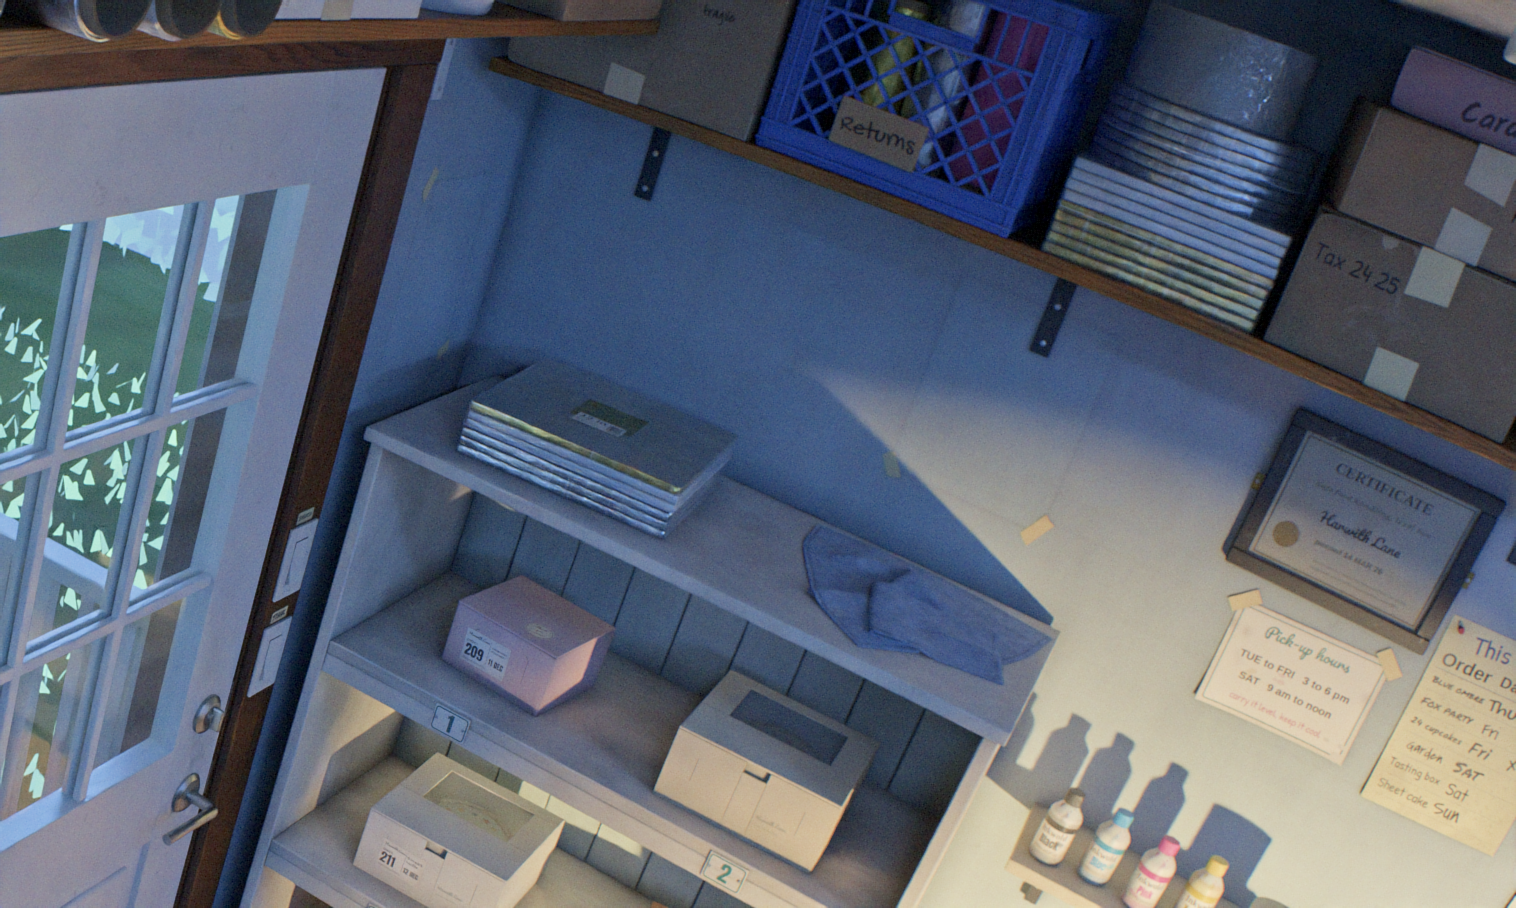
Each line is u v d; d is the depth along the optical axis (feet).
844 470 7.516
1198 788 6.814
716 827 7.153
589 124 7.833
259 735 8.487
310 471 7.599
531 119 7.992
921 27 5.905
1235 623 6.538
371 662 7.902
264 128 6.160
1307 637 6.350
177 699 7.816
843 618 6.630
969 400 7.054
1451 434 5.069
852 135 6.179
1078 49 5.625
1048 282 6.691
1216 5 5.935
